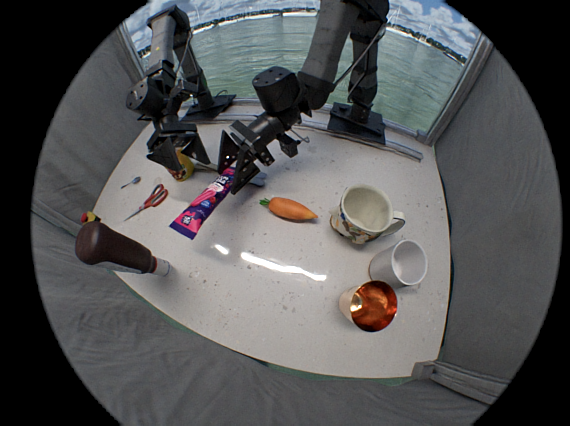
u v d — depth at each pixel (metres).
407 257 0.296
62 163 0.198
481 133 0.240
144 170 0.470
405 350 0.269
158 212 0.400
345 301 0.251
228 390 0.149
